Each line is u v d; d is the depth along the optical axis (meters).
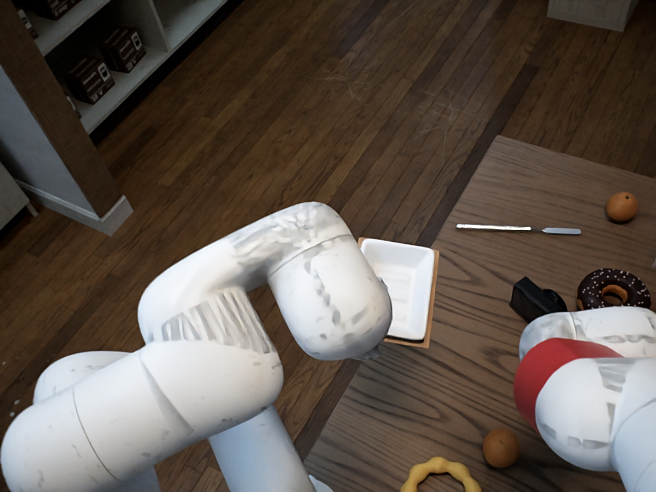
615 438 0.450
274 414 0.718
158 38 2.673
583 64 2.490
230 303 0.471
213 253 0.475
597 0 2.526
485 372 0.993
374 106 2.507
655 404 0.436
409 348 1.034
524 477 0.894
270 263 0.484
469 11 2.782
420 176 2.262
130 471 0.454
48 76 1.849
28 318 2.124
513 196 1.187
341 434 0.965
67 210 2.323
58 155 1.987
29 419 0.447
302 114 2.535
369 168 2.317
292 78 2.674
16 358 2.036
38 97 1.844
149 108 2.682
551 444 0.484
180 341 0.455
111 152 2.552
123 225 2.312
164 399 0.444
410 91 2.530
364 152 2.368
